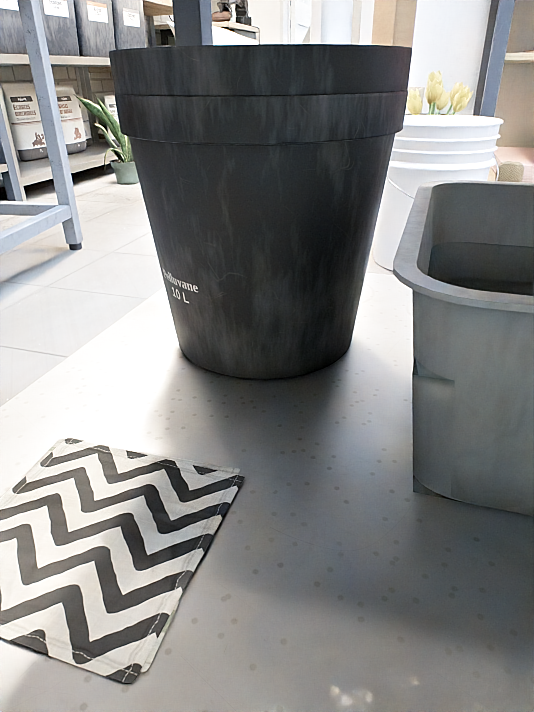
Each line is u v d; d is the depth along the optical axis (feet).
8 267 4.787
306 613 0.979
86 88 10.583
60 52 7.526
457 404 1.064
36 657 0.910
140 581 1.036
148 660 0.900
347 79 1.243
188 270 1.564
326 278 1.555
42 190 7.978
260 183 1.338
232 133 1.256
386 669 0.886
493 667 0.887
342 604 0.995
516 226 1.810
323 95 1.235
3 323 3.702
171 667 0.892
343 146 1.341
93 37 8.142
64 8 7.449
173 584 1.029
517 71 6.667
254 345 1.635
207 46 1.176
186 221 1.462
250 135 1.254
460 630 0.946
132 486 1.275
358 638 0.935
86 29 7.960
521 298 0.883
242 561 1.085
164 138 1.328
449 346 1.003
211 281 1.539
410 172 4.100
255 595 1.014
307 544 1.122
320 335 1.674
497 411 1.039
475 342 0.968
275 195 1.358
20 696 0.853
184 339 1.790
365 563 1.077
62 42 7.530
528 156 6.030
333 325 1.689
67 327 3.632
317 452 1.393
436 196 1.787
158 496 1.244
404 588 1.024
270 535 1.145
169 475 1.309
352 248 1.564
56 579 1.042
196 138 1.285
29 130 8.304
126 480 1.294
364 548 1.111
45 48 4.430
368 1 6.810
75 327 3.630
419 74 7.013
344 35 5.925
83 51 8.041
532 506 1.152
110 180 8.675
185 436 1.461
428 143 3.937
